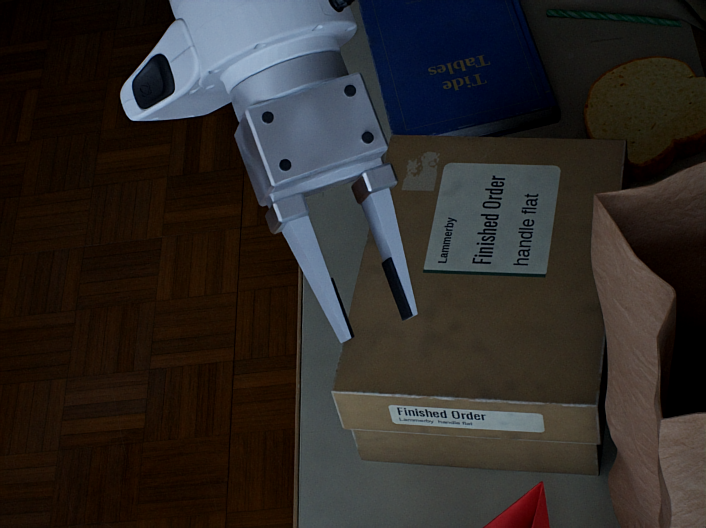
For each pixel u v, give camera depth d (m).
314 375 1.256
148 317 2.324
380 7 1.483
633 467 0.999
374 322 1.152
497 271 1.161
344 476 1.192
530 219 1.186
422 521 1.155
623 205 0.861
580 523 1.131
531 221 1.185
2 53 2.768
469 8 1.460
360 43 1.489
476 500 1.158
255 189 0.831
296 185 0.803
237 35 0.781
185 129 2.559
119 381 2.259
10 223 2.497
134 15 2.765
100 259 2.414
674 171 1.322
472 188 1.216
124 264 2.398
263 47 0.786
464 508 1.156
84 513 2.127
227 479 2.122
